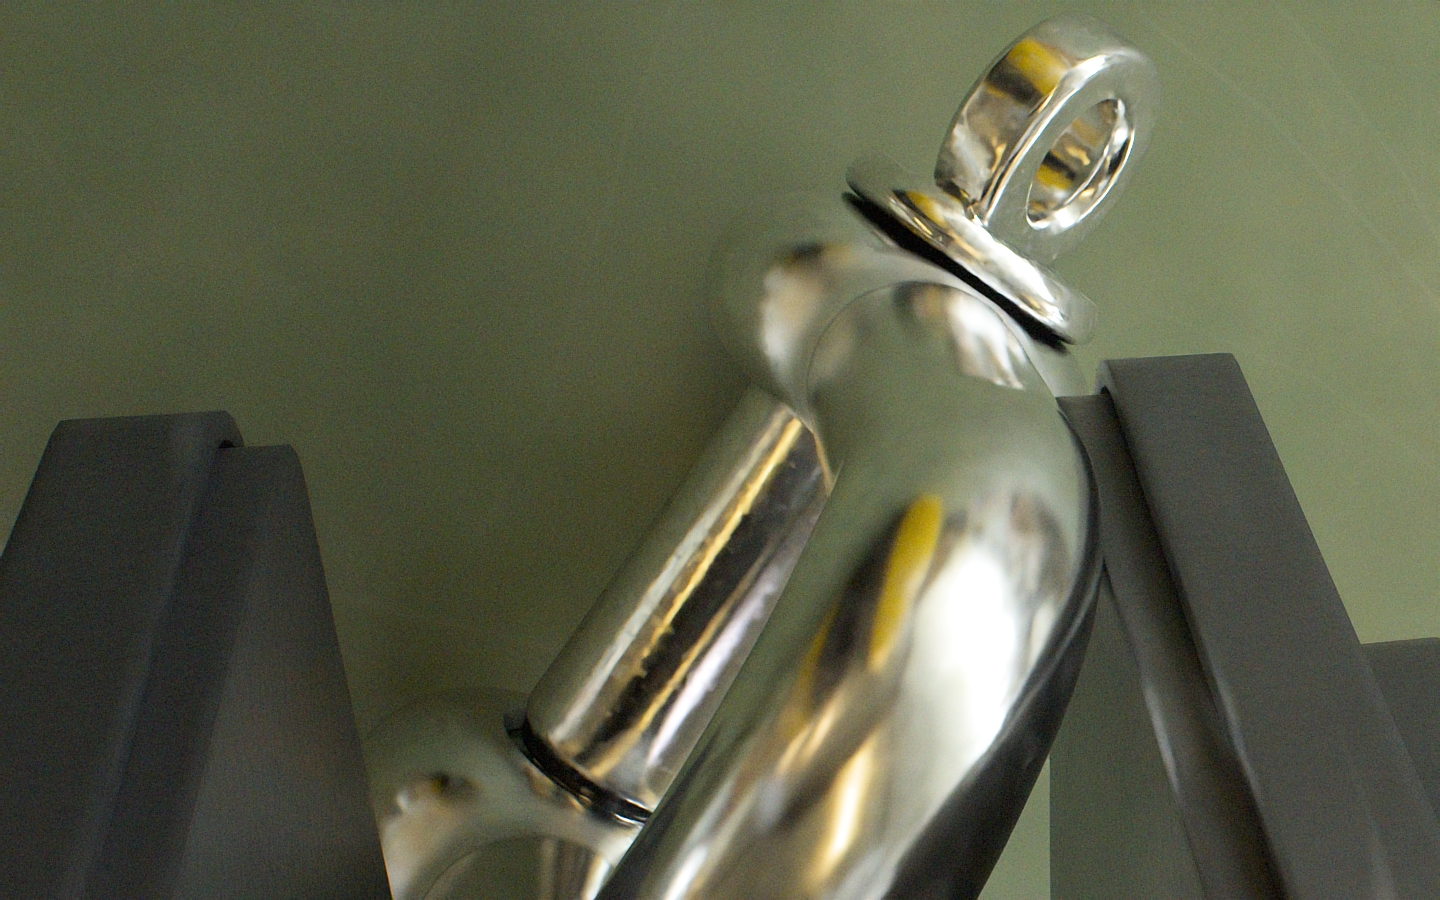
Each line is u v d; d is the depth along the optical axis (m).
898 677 0.068
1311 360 0.127
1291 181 0.125
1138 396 0.086
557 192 0.115
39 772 0.064
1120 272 0.123
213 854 0.066
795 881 0.065
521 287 0.115
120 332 0.111
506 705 0.112
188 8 0.108
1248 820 0.068
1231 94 0.123
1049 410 0.080
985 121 0.105
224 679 0.070
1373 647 0.089
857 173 0.107
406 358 0.115
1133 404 0.085
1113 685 0.079
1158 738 0.071
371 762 0.106
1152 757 0.072
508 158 0.114
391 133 0.112
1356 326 0.128
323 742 0.084
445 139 0.113
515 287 0.115
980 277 0.105
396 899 0.103
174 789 0.065
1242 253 0.125
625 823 0.109
